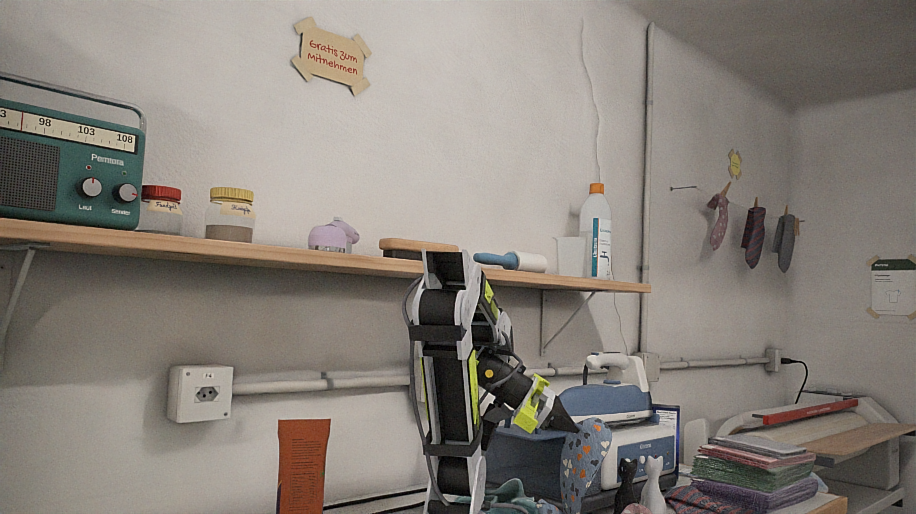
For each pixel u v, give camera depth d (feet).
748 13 6.812
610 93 6.634
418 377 4.732
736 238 8.499
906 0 6.410
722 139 8.293
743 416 6.840
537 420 3.636
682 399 7.493
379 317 4.642
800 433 7.025
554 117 6.026
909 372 8.588
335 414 4.382
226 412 3.694
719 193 8.214
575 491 3.659
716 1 6.585
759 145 9.060
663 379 7.228
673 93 7.505
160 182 3.665
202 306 3.810
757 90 8.980
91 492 3.398
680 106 7.607
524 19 5.770
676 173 7.519
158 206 3.256
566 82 6.156
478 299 3.133
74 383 3.355
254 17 4.057
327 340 4.353
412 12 4.913
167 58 3.700
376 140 4.663
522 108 5.723
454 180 5.156
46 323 3.279
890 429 7.619
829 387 8.970
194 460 3.759
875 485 8.354
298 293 4.219
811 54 7.788
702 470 4.770
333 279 4.392
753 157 8.926
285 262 3.426
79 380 3.371
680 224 7.551
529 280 4.662
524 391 3.677
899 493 7.968
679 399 7.450
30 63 3.254
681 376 7.487
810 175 9.588
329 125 4.406
